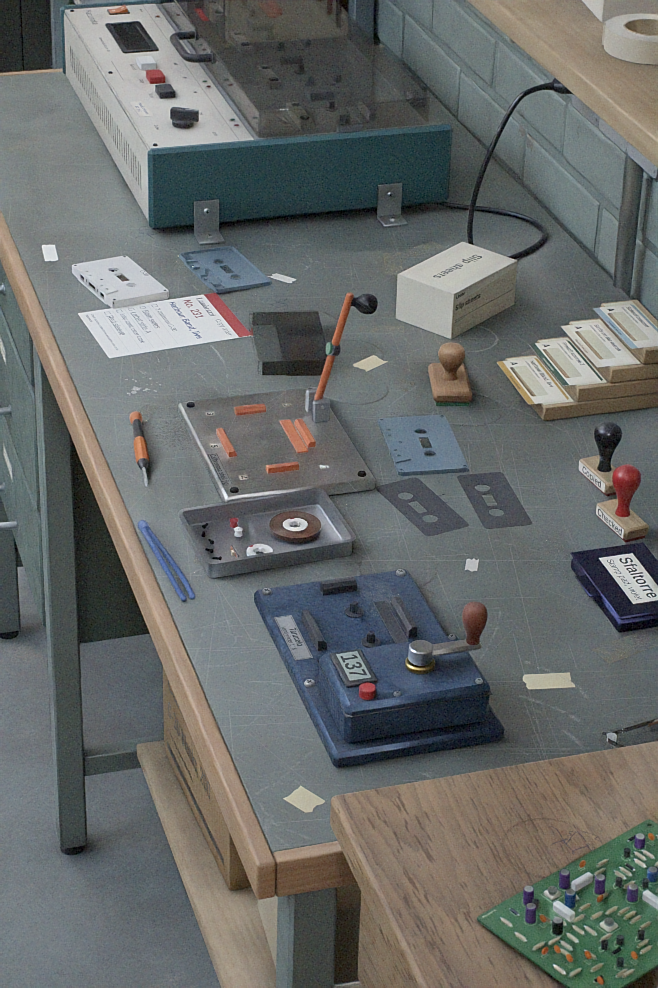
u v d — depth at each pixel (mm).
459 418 1980
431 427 1954
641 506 1849
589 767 1415
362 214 2390
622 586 1707
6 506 2802
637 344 1979
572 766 1415
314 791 1497
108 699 3018
